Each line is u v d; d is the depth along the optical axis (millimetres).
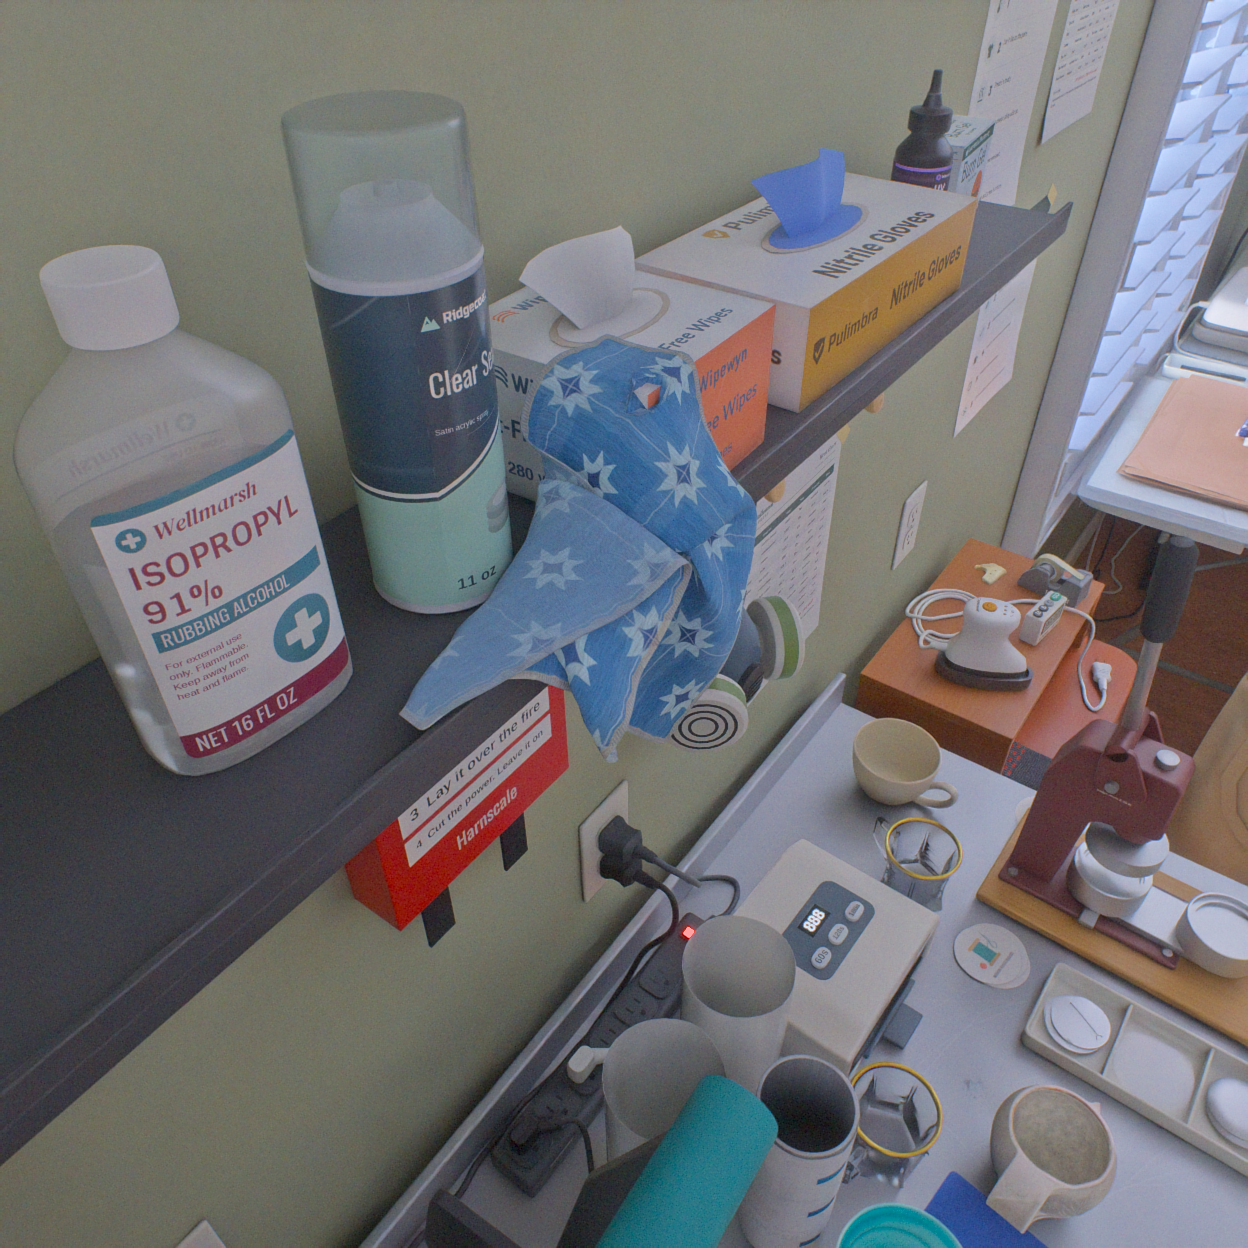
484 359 391
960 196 692
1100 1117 826
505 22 479
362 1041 727
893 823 1172
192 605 331
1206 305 2454
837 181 659
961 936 1053
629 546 443
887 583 1427
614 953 989
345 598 456
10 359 355
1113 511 1990
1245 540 1868
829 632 1287
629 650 435
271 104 398
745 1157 302
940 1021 985
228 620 344
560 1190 869
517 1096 916
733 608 494
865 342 626
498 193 518
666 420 443
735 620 505
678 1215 285
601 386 443
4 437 363
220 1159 639
